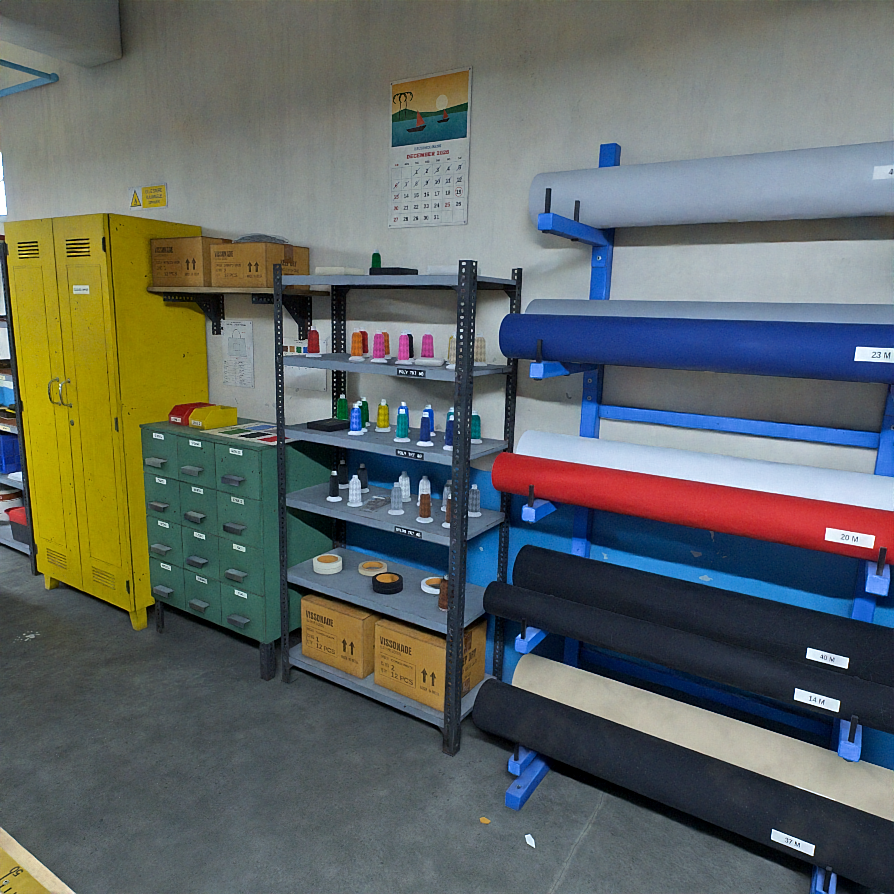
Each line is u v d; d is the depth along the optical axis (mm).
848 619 1688
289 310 2655
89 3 2947
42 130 3550
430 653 2222
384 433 2356
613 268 2023
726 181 1612
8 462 3647
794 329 1437
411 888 1689
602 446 1925
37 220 2854
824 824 1550
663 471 1809
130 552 2887
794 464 1709
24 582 3448
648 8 1860
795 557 1871
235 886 1679
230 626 2654
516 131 2123
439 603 2231
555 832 1886
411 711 2266
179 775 2069
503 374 2243
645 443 2051
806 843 1551
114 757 2142
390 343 2520
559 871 1754
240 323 2943
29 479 3243
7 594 3302
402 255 2430
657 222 1765
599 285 2002
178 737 2250
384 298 2503
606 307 1840
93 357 2782
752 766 1793
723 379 1902
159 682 2574
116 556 2922
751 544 1929
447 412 2428
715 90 1801
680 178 1669
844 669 1637
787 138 1728
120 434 2776
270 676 2614
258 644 2886
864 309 1529
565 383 2163
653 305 1782
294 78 2575
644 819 1945
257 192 2773
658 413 1984
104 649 2806
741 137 1785
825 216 1569
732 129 1793
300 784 2046
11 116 3691
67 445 2996
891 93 1600
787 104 1717
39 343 2999
